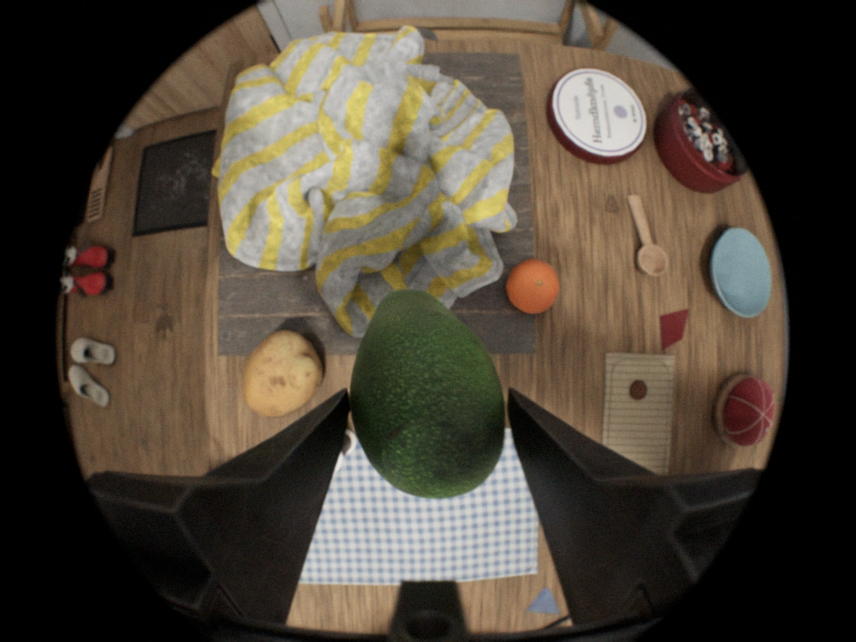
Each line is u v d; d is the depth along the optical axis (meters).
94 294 1.090
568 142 0.331
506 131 0.315
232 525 0.058
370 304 0.327
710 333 0.335
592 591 0.067
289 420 0.346
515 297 0.313
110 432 1.119
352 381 0.122
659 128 0.326
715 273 0.326
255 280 0.348
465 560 0.337
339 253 0.287
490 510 0.337
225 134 0.317
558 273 0.341
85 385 1.112
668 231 0.338
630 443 0.334
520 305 0.315
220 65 0.912
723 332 0.335
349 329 0.322
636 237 0.339
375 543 0.340
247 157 0.320
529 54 0.346
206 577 0.050
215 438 0.347
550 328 0.340
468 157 0.299
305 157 0.342
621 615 0.054
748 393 0.297
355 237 0.299
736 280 0.330
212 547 0.052
